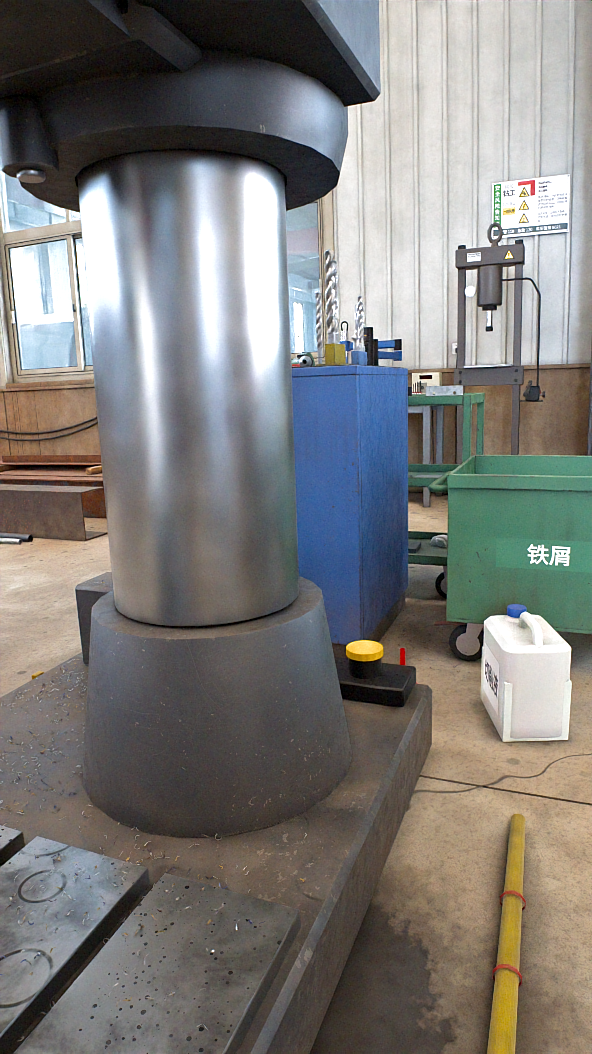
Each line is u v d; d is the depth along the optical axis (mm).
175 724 1084
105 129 882
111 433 1104
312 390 2005
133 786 1116
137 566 1124
